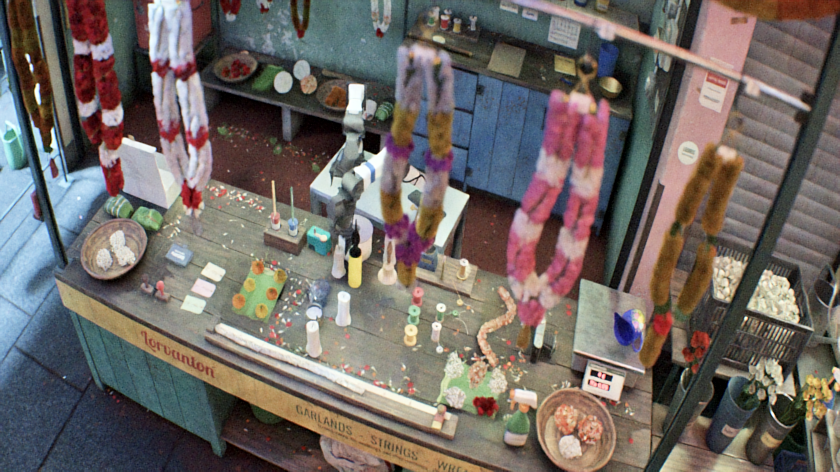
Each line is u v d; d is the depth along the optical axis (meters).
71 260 2.430
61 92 3.691
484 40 3.883
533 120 3.698
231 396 2.758
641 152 3.216
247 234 2.659
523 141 3.796
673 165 2.540
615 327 2.263
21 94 1.954
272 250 2.611
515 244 1.489
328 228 2.731
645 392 2.274
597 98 3.552
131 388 2.708
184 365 2.351
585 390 2.244
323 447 2.584
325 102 4.205
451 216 2.829
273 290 2.408
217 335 2.267
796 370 2.340
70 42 3.664
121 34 4.221
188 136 1.636
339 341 2.329
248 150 4.268
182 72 1.529
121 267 2.440
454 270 2.605
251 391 2.271
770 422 2.167
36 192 2.171
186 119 1.608
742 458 2.325
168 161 1.720
